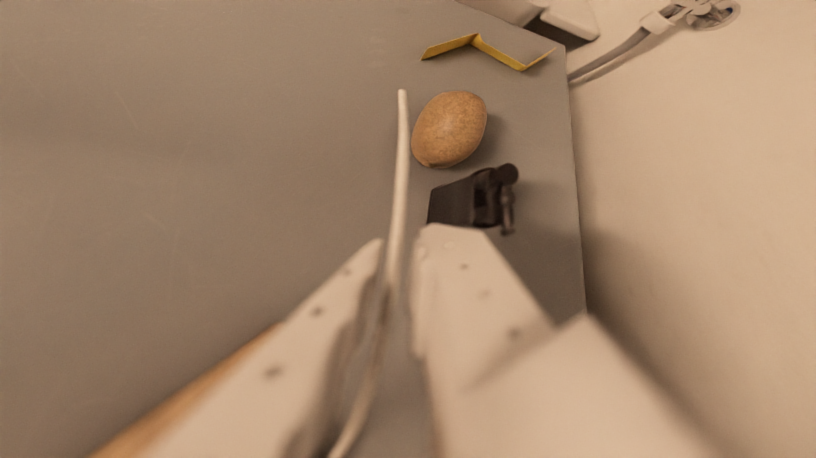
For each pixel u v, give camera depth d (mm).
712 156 177
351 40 174
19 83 91
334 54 159
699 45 240
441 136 114
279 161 108
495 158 156
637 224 192
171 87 110
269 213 95
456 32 237
